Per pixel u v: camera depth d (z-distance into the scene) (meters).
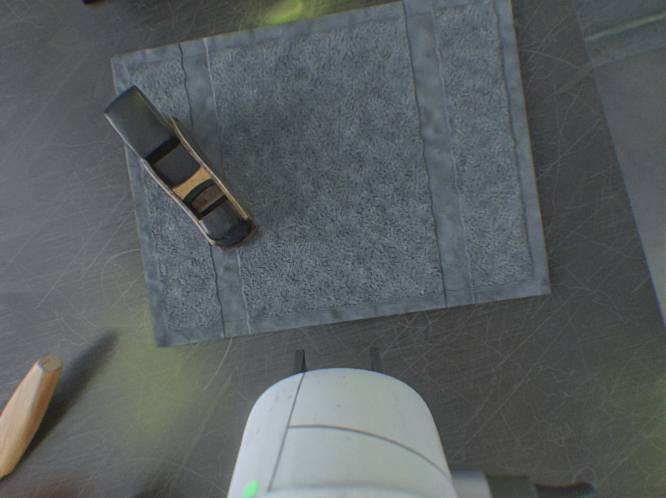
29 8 0.259
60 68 0.259
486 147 0.238
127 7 0.255
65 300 0.263
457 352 0.246
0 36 0.261
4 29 0.261
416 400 0.127
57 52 0.259
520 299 0.242
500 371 0.244
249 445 0.116
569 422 0.242
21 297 0.265
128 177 0.257
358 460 0.098
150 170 0.220
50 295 0.263
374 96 0.242
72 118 0.259
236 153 0.248
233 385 0.256
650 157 0.786
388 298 0.244
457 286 0.241
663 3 0.338
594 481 0.242
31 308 0.264
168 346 0.258
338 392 0.120
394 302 0.244
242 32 0.246
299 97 0.245
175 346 0.258
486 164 0.238
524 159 0.236
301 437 0.107
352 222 0.244
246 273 0.250
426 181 0.241
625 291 0.238
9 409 0.237
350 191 0.244
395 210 0.242
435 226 0.241
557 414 0.243
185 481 0.260
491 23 0.236
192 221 0.251
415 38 0.239
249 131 0.247
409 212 0.242
